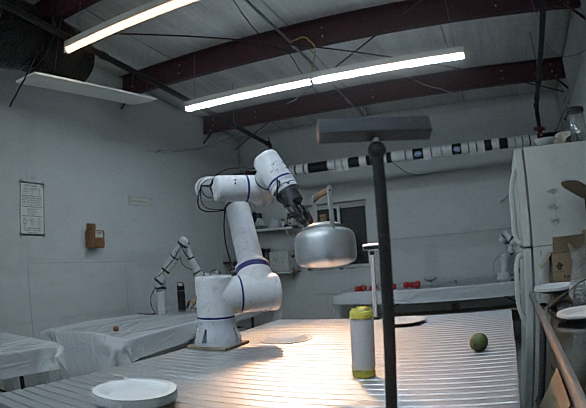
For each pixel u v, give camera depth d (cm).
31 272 354.8
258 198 190.4
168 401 111.2
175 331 333.1
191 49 433.1
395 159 516.1
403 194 591.0
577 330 129.6
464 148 485.2
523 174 256.7
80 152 421.8
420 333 195.3
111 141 462.2
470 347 155.7
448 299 480.3
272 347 192.3
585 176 240.8
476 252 548.2
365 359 133.6
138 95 372.1
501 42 416.8
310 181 650.1
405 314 540.0
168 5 263.4
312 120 637.3
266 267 211.4
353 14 384.0
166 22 377.6
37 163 372.9
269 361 165.9
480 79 482.6
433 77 504.2
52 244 380.2
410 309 574.9
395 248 589.5
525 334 253.0
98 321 357.1
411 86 513.7
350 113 614.1
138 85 473.5
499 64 469.8
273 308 206.4
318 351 178.5
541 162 252.6
